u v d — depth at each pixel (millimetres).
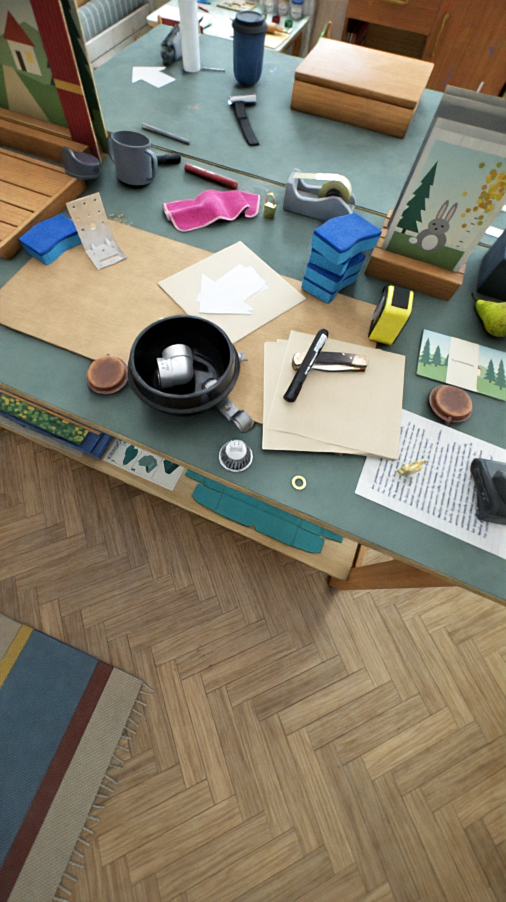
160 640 1057
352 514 474
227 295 624
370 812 913
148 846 869
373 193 787
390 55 926
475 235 573
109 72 978
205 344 546
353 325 612
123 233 689
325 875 860
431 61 1787
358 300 638
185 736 963
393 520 473
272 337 593
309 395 538
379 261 641
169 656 1041
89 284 628
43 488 1240
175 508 1229
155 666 1029
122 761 933
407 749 971
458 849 890
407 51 2059
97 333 582
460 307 647
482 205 538
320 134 884
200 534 1194
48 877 836
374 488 491
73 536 1175
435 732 990
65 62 640
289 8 2052
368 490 489
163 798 908
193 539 1187
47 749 934
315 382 548
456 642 1087
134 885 840
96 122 744
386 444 507
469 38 1678
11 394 1145
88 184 759
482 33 1650
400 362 572
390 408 533
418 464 481
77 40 637
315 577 1151
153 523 1204
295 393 517
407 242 623
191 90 954
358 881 858
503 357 596
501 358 595
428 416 545
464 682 1044
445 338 609
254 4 2006
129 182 742
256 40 882
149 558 1155
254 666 1039
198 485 1058
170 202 742
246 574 1146
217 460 500
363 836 893
